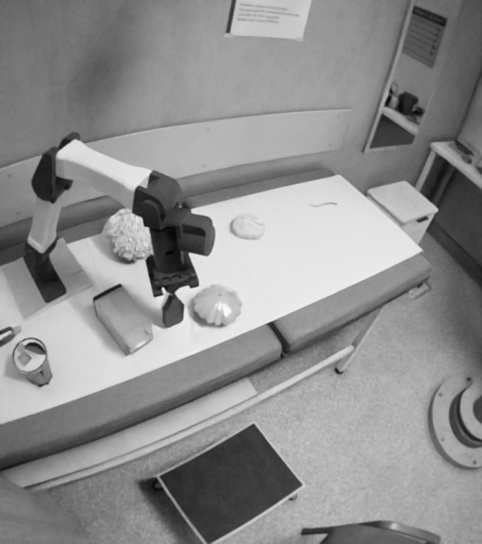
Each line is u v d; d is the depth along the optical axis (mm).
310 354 1784
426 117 1845
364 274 1187
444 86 1728
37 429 685
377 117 1607
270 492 1103
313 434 1503
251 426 1264
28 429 678
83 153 638
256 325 989
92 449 1089
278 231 1261
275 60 1147
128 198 638
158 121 1094
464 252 2427
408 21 1245
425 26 1306
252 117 1263
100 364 834
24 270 963
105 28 782
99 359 843
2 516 477
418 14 1234
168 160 1205
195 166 1284
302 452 1440
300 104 1347
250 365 919
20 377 758
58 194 728
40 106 836
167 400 812
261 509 1057
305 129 1438
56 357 820
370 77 1421
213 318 931
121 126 1035
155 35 879
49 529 659
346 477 1378
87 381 797
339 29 1162
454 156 1921
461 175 2277
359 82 1413
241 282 1082
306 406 1592
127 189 626
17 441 650
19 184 943
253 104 1239
